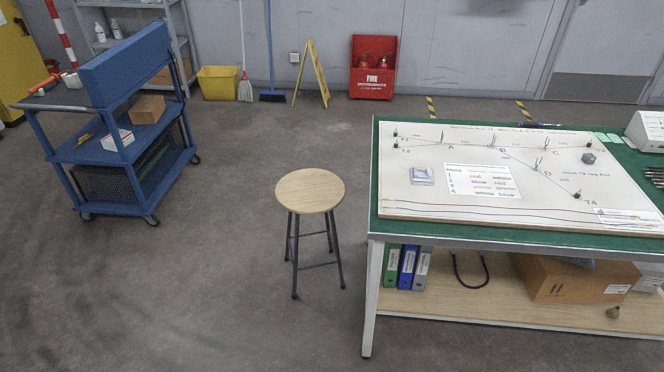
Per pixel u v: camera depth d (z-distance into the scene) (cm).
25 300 202.6
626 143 165.0
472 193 135.3
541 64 371.0
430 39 367.5
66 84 207.4
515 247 119.8
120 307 199.3
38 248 231.6
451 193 135.3
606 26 344.0
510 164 149.4
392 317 194.9
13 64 335.6
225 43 391.0
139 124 244.2
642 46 351.0
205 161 304.6
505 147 159.1
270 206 262.0
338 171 294.1
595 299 178.8
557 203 131.1
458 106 380.8
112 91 194.0
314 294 205.8
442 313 175.4
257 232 242.4
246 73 408.7
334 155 311.5
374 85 378.8
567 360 177.3
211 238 238.3
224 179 286.0
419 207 129.4
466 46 368.0
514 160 151.6
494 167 147.8
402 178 142.2
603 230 121.1
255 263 222.6
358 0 353.0
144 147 225.1
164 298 203.7
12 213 256.2
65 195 271.1
